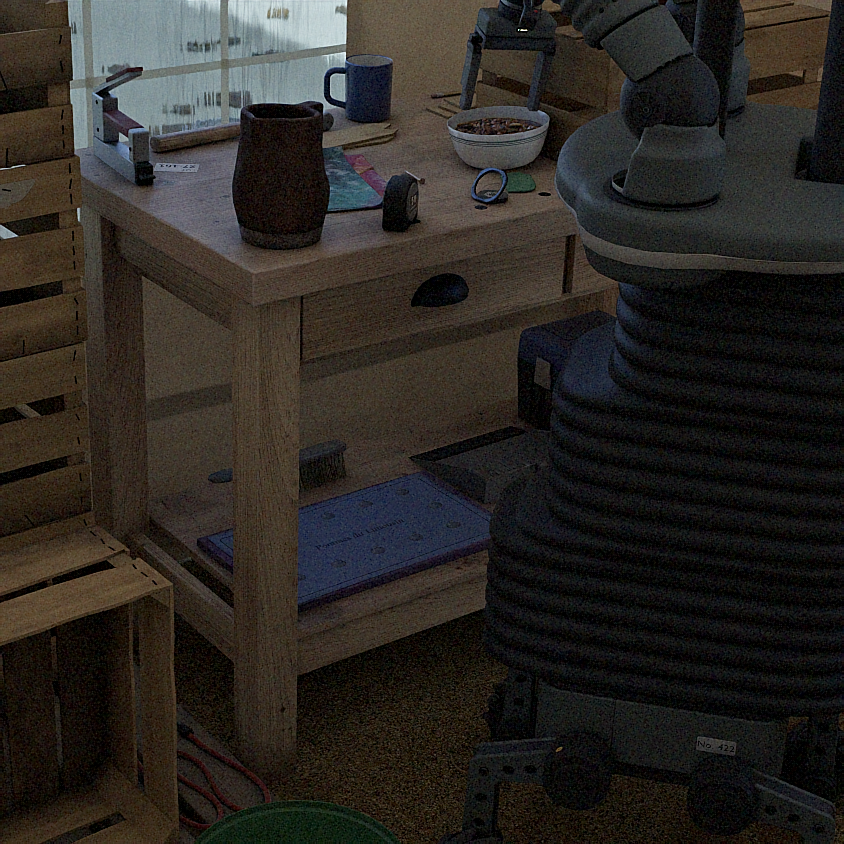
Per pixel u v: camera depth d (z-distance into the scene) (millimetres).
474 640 3174
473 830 2503
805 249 1975
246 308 2456
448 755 2863
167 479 3303
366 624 2811
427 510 3047
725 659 2365
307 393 3424
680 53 1972
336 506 3049
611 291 3496
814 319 2113
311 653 2762
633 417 2248
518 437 3343
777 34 2906
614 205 2012
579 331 3352
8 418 2838
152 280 2817
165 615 2272
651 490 2267
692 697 2399
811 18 2972
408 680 3052
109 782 2501
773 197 2060
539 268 2737
